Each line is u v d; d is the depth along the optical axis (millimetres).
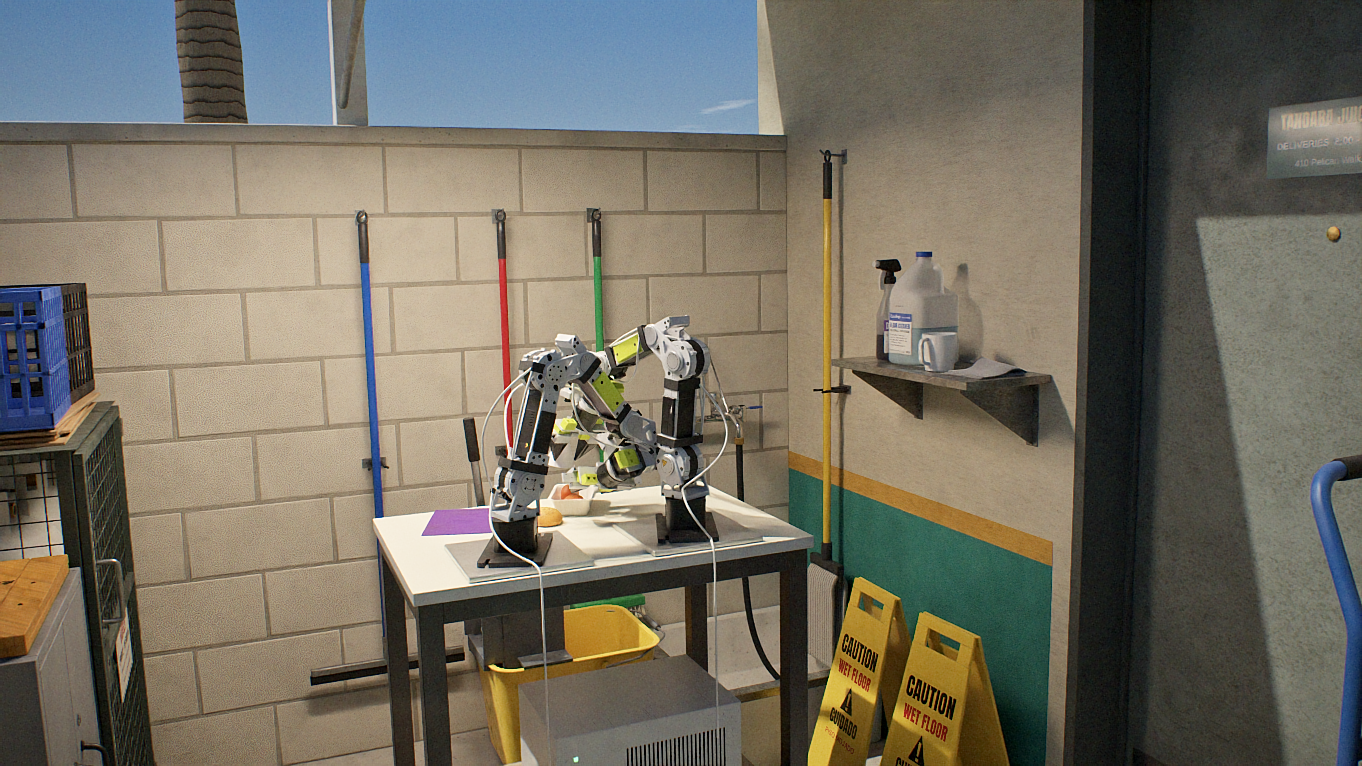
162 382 2838
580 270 3281
